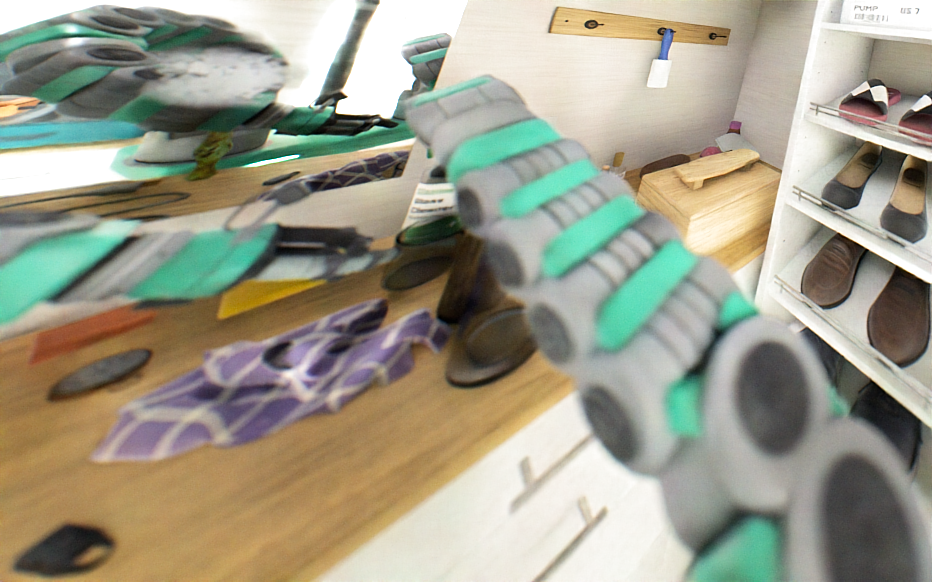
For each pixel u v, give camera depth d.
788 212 0.668
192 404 0.294
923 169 0.718
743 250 0.627
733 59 1.197
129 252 0.266
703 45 1.077
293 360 0.328
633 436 0.188
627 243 0.277
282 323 0.391
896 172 0.769
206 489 0.261
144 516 0.245
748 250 0.629
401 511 0.270
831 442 0.194
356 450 0.293
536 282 0.244
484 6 0.630
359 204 0.530
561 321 0.222
